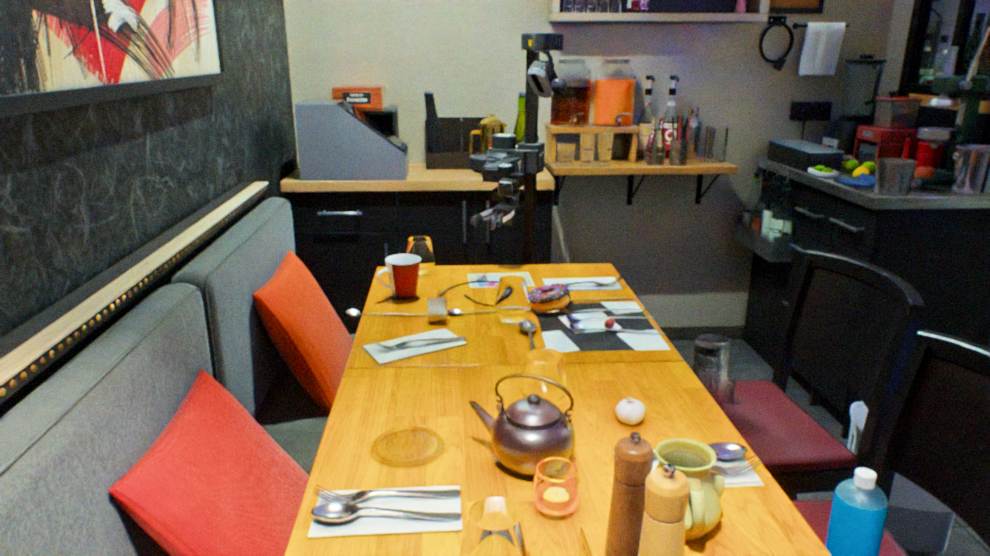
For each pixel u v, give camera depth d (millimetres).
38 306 1156
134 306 1325
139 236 1531
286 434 1744
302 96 3039
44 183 1179
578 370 1428
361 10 2947
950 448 1339
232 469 1201
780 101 3166
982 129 2535
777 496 1029
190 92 1847
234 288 1625
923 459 1390
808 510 1461
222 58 1974
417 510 989
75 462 935
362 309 2904
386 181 2722
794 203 2959
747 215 3223
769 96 3156
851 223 2510
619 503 859
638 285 3399
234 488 1180
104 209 1380
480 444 1161
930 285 2445
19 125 1114
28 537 831
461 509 998
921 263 2417
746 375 3122
